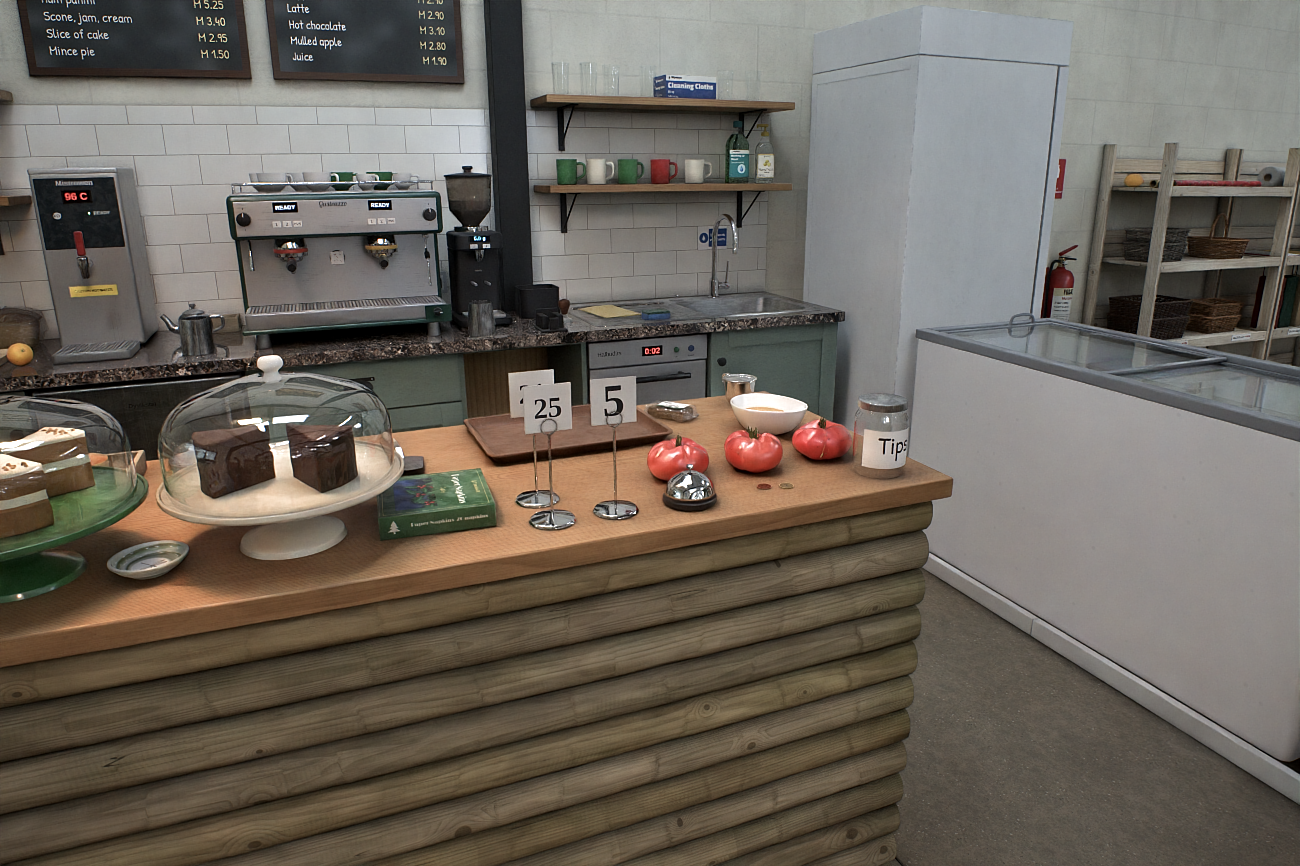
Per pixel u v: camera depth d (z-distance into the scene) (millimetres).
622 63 3298
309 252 2710
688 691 1339
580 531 1205
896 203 3056
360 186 2709
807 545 1355
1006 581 2766
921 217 3029
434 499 1231
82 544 1161
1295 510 1881
